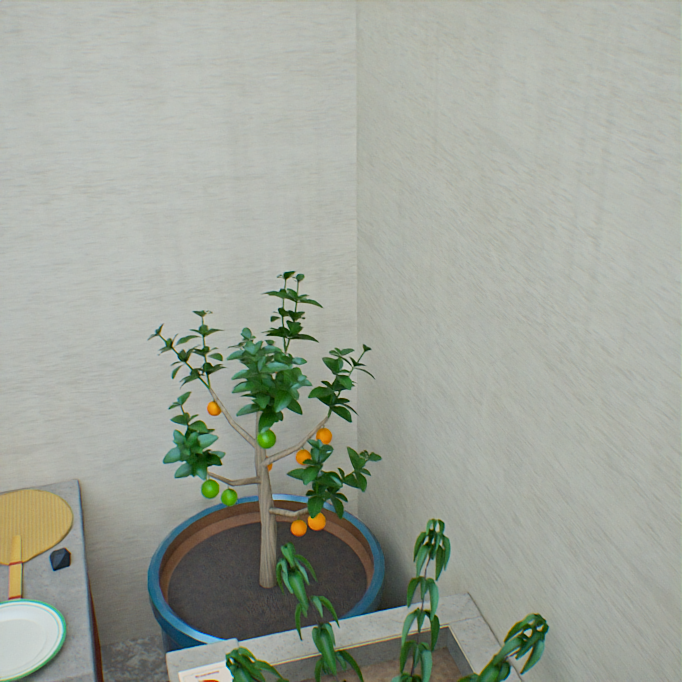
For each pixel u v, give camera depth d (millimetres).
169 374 1855
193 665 1347
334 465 2059
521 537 1276
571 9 974
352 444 2049
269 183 1747
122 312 1773
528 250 1141
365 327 1868
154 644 2089
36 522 1758
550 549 1194
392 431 1786
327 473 1544
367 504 2037
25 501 1817
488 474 1358
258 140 1706
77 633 1509
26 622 1521
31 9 1513
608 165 947
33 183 1628
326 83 1697
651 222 889
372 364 1855
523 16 1075
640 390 946
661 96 848
